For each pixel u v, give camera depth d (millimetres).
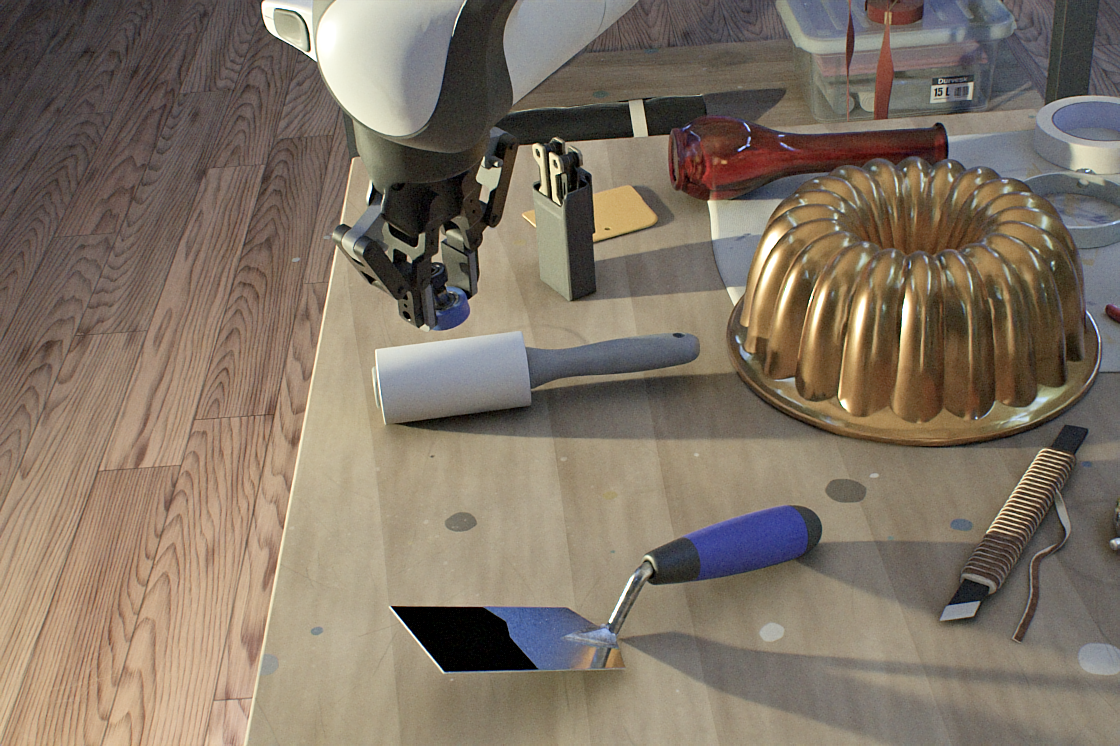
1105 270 1213
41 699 2120
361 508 1025
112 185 3411
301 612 945
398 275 922
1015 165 1366
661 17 4027
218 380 2745
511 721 861
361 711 874
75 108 3770
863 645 893
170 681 2134
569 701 871
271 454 2554
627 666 891
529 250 1295
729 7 4056
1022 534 947
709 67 3141
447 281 1003
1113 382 1091
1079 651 879
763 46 3213
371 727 864
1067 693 853
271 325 2887
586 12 723
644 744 841
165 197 3347
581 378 1135
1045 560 943
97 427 2648
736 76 3097
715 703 863
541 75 721
